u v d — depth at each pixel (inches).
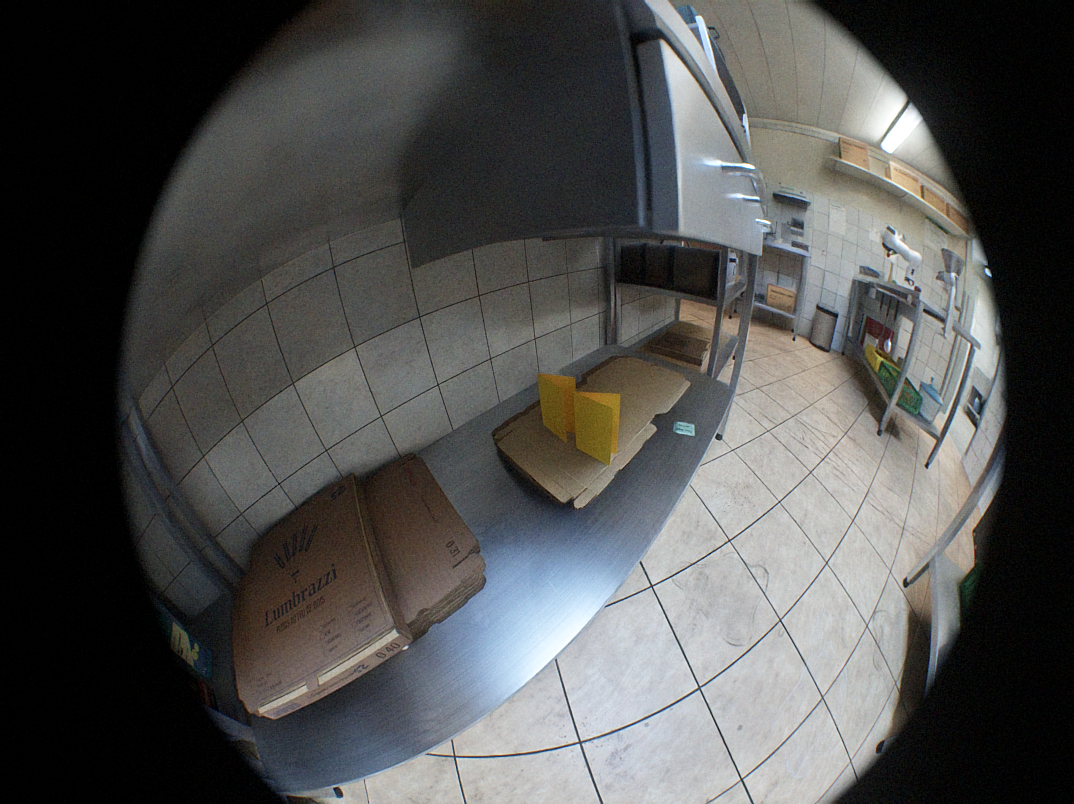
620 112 3.68
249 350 11.04
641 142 4.09
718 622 18.24
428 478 21.21
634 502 21.59
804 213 57.32
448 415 31.16
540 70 3.81
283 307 13.00
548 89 4.25
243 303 9.23
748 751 6.11
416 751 5.81
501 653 12.49
